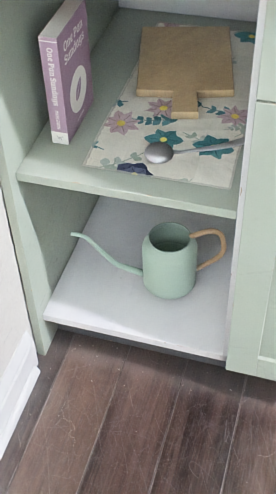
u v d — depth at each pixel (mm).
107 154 1199
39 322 1441
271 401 1417
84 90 1250
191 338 1390
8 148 1136
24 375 1436
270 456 1335
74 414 1416
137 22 1510
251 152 975
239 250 1116
